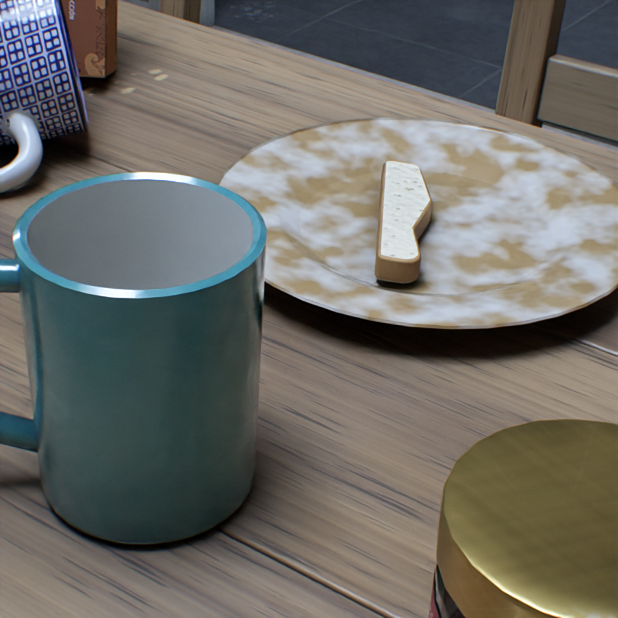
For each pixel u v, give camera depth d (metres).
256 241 0.410
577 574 0.294
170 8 1.234
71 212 0.437
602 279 0.565
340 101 0.748
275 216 0.605
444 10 3.033
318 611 0.418
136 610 0.415
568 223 0.614
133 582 0.425
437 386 0.522
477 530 0.304
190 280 0.461
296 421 0.500
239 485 0.445
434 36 2.894
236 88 0.757
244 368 0.419
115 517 0.429
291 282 0.553
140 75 0.767
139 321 0.386
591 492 0.317
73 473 0.426
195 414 0.411
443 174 0.660
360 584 0.429
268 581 0.428
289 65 0.789
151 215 0.451
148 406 0.404
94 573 0.428
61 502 0.439
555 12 0.975
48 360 0.406
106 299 0.382
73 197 0.436
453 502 0.312
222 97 0.746
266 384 0.518
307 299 0.538
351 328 0.554
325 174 0.648
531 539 0.303
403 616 0.418
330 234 0.606
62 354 0.400
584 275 0.569
